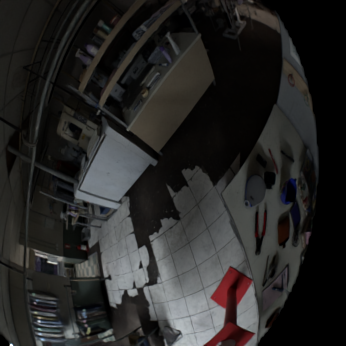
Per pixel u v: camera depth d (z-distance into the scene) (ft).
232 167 3.438
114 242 8.155
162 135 5.913
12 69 1.517
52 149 14.354
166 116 5.261
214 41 4.712
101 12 6.432
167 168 6.365
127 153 6.002
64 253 9.276
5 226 2.986
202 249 3.575
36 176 8.587
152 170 7.216
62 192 6.681
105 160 5.840
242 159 3.079
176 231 4.867
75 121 10.068
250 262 0.724
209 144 4.609
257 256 0.642
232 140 3.603
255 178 0.945
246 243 0.939
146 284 4.960
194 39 2.968
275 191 0.641
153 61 4.955
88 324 3.614
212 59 4.892
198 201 4.450
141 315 4.168
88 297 6.070
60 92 10.432
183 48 3.412
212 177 4.185
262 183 0.805
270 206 0.690
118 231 8.151
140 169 7.039
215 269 2.750
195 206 4.502
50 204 10.915
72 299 5.034
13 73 1.694
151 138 5.831
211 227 3.597
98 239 10.165
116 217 8.792
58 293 4.563
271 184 0.710
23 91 3.201
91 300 6.032
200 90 4.708
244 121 3.102
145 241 6.091
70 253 9.840
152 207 6.444
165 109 5.010
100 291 7.165
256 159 1.087
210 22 4.966
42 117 9.165
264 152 0.960
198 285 2.995
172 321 2.859
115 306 5.802
